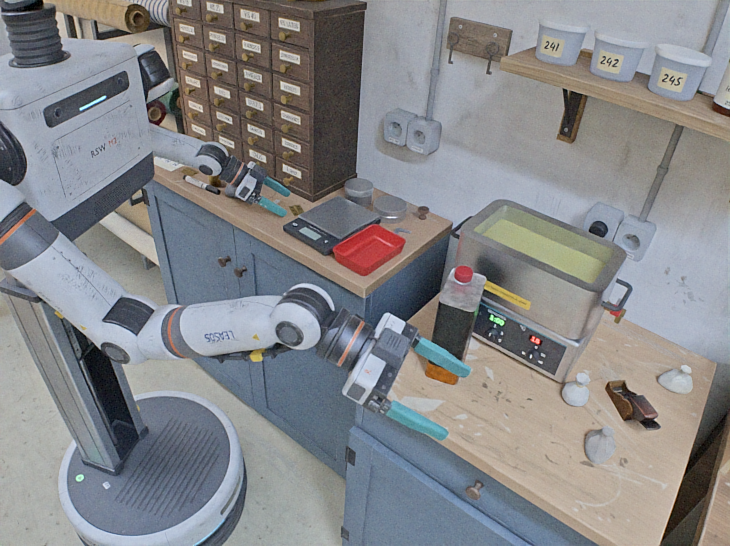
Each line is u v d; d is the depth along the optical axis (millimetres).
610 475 854
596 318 972
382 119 1385
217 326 669
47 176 736
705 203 975
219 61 1362
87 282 720
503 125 1176
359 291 1144
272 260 1323
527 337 996
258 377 1699
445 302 891
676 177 989
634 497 822
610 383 990
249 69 1306
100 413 1378
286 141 1345
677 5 847
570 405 971
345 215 1299
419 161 1375
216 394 1990
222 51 1337
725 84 743
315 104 1231
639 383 1024
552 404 971
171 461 1467
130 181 927
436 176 1363
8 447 1726
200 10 1315
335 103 1287
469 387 993
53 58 744
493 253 956
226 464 1475
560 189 1162
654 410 899
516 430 920
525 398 979
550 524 886
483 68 1140
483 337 1069
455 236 1052
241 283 1478
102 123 815
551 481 842
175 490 1397
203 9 1307
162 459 1468
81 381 1199
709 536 718
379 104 1368
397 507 1174
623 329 1150
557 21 866
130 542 1272
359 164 1514
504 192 1258
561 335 946
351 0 1214
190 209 1470
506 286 972
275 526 1599
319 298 634
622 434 923
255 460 1779
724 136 731
